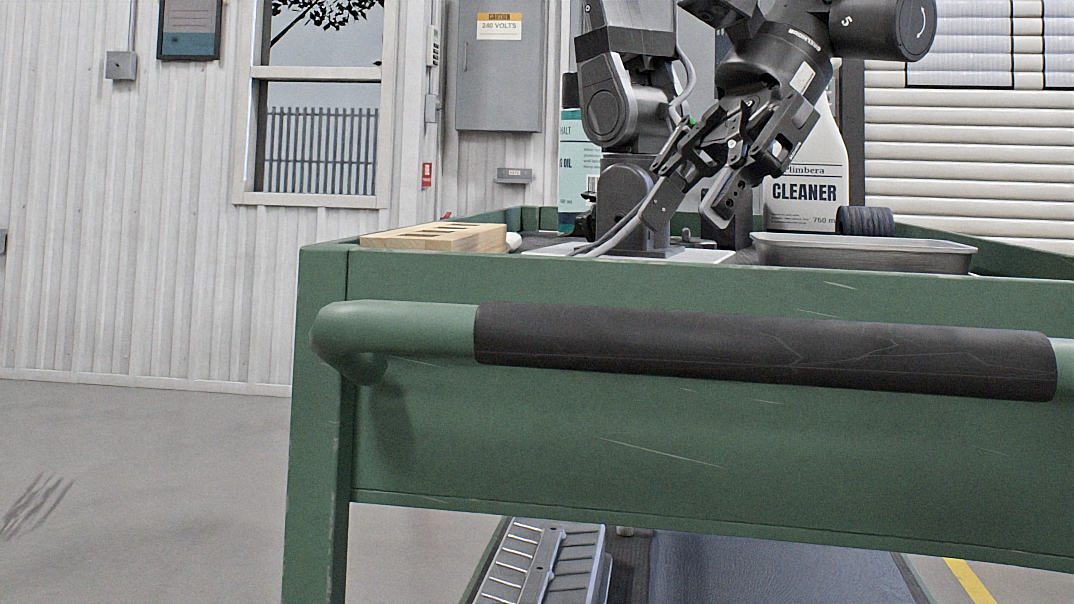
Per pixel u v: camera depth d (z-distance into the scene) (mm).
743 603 1046
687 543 1209
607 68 887
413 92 4124
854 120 4181
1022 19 4144
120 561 2377
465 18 4457
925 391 433
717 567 1139
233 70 4280
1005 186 4089
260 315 4150
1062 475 533
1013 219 4080
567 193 1291
